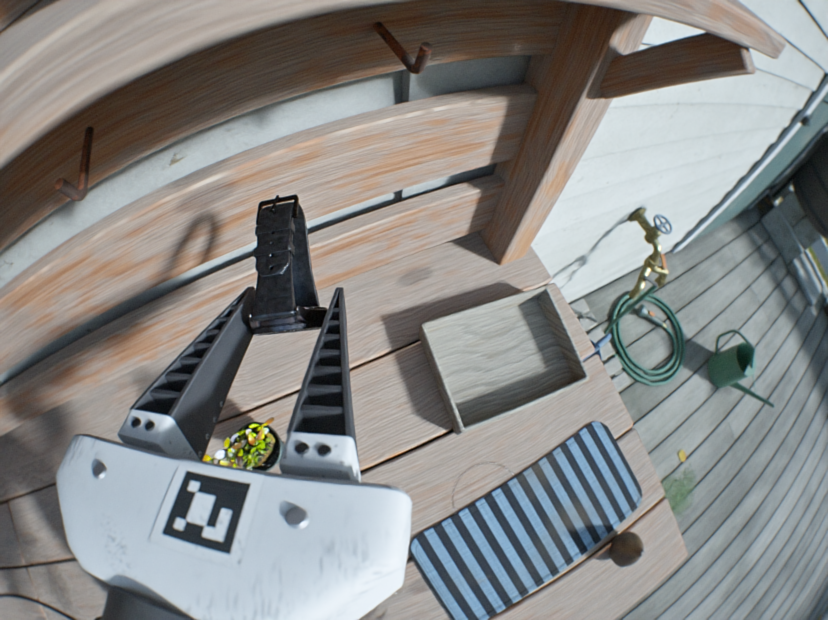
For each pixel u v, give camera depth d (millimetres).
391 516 87
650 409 1341
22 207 146
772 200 2022
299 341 447
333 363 151
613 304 1518
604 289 1543
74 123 133
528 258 511
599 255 1059
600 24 190
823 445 1252
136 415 112
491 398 429
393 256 448
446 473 398
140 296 344
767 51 107
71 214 216
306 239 209
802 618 766
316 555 76
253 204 272
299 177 271
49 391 317
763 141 804
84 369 327
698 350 1457
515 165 374
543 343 458
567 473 399
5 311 192
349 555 77
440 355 445
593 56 214
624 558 326
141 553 67
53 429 366
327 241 364
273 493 89
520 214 406
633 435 421
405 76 267
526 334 462
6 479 315
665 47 167
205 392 140
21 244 198
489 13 197
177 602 60
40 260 198
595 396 440
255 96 191
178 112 172
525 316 471
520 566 355
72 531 66
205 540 74
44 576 268
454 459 404
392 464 399
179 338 382
